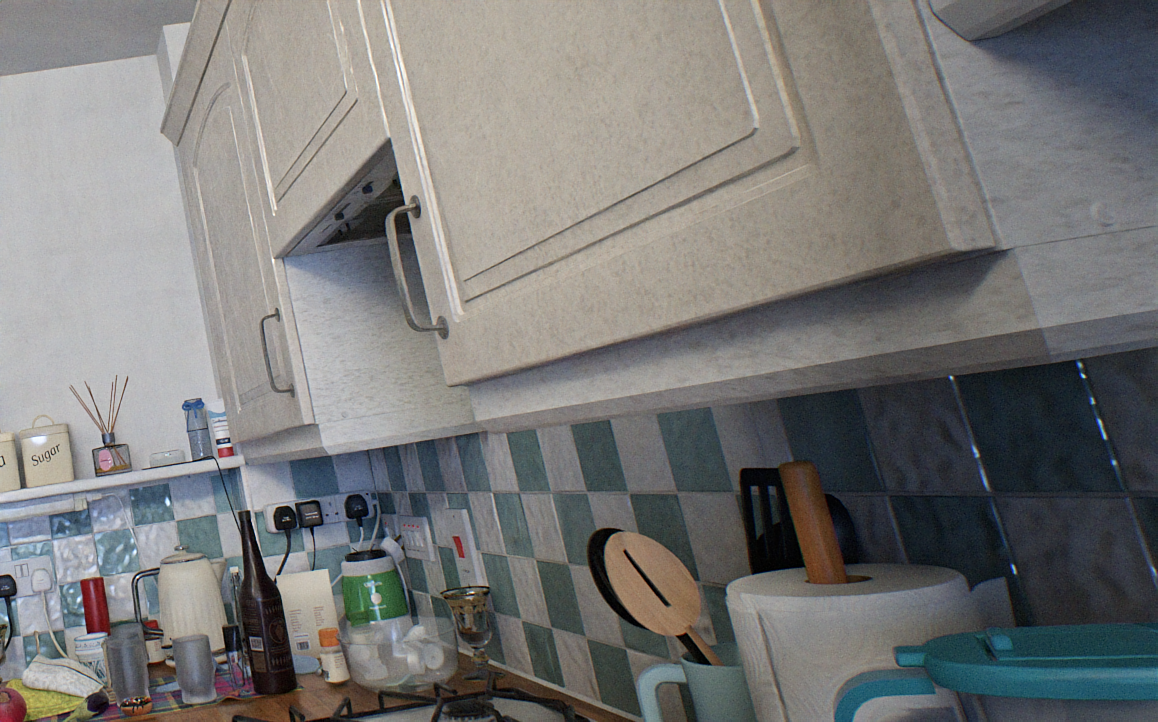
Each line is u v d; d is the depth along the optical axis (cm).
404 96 104.9
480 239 91.9
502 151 85.5
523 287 86.5
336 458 230.8
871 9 48.0
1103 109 46.6
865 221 50.0
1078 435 71.7
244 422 211.8
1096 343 45.1
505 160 85.2
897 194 48.0
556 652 154.5
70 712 191.7
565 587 148.6
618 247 71.4
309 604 208.5
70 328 254.3
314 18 129.5
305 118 139.4
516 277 87.0
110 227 259.8
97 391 251.1
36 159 263.4
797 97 53.5
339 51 122.5
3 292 256.1
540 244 81.8
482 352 94.8
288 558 226.2
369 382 165.0
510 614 168.5
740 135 57.7
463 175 93.5
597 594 139.8
